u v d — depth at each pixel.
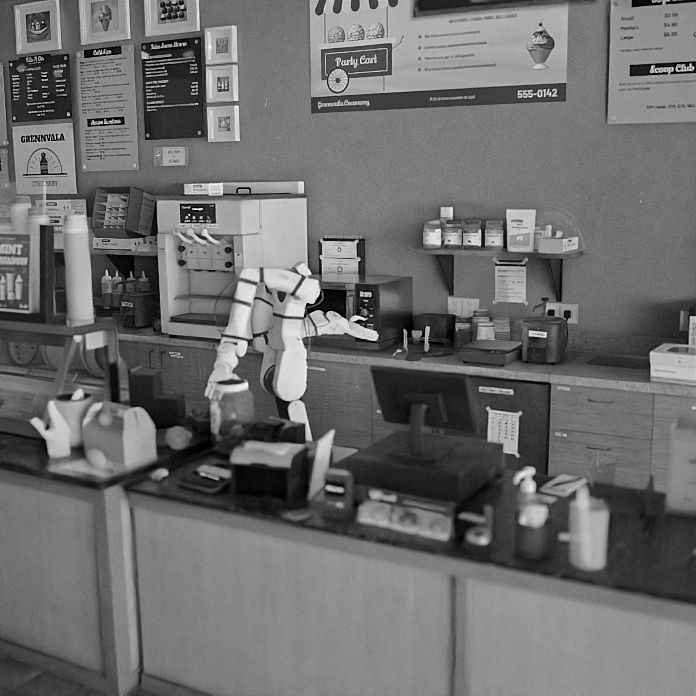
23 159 6.546
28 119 6.459
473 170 4.937
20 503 3.363
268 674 3.012
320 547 2.823
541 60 4.657
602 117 4.560
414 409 3.050
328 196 5.399
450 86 4.916
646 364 4.422
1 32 6.493
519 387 4.348
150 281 6.174
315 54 5.281
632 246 4.591
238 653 3.062
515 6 2.330
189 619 3.147
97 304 6.416
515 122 4.781
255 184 5.522
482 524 2.749
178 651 3.199
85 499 3.159
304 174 5.454
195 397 5.327
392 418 3.208
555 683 2.508
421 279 5.192
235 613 3.038
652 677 2.368
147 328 5.681
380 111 5.147
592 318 4.751
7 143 6.623
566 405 4.244
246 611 3.013
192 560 3.094
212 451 3.524
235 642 3.060
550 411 4.287
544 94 4.678
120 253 5.866
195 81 5.700
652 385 4.011
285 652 2.961
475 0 2.377
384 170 5.195
